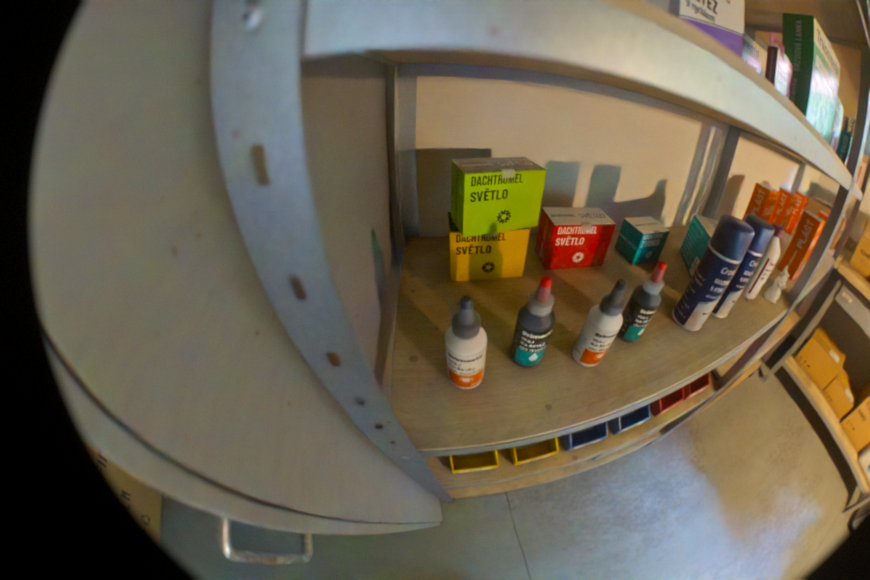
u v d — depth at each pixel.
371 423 0.152
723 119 0.481
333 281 0.089
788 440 0.542
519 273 0.488
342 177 0.241
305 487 0.077
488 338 0.362
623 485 0.668
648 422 0.531
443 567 0.368
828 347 0.653
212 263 0.067
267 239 0.074
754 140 0.658
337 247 0.225
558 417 0.259
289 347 0.119
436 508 0.509
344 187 0.248
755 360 0.644
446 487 0.393
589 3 0.064
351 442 0.167
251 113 0.055
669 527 0.433
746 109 0.093
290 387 0.108
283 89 0.055
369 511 0.137
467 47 0.066
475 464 0.446
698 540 0.319
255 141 0.059
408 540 0.448
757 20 0.376
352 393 0.127
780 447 0.536
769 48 0.165
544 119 0.515
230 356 0.067
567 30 0.068
